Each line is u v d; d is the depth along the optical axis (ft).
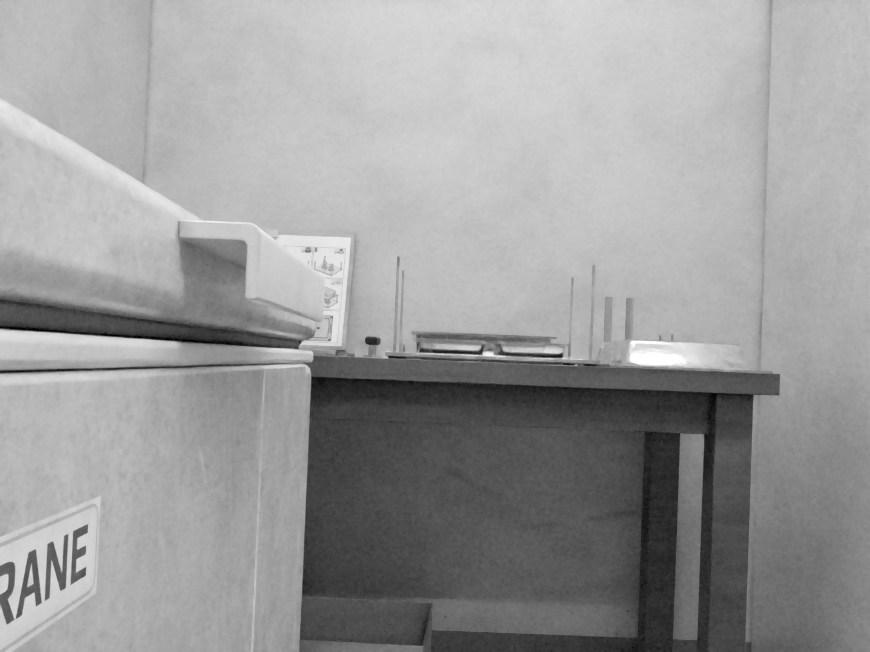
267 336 2.391
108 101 6.855
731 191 7.761
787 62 7.328
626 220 7.749
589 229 7.745
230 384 1.785
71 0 6.107
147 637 1.313
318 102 7.750
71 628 1.027
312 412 5.732
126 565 1.208
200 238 1.336
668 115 7.770
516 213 7.743
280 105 7.747
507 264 7.734
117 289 1.108
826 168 6.504
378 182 7.740
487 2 7.779
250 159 7.736
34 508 0.918
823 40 6.646
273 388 2.269
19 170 0.825
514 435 7.702
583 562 7.685
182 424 1.452
